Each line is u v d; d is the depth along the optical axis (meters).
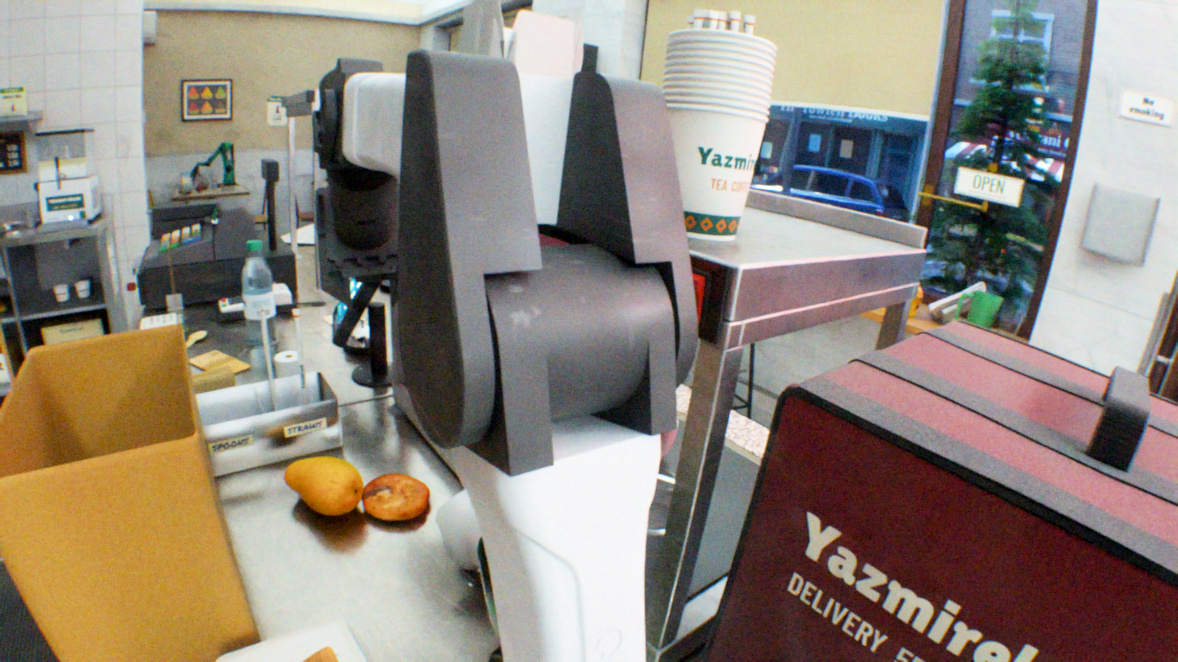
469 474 0.188
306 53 4.934
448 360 0.154
